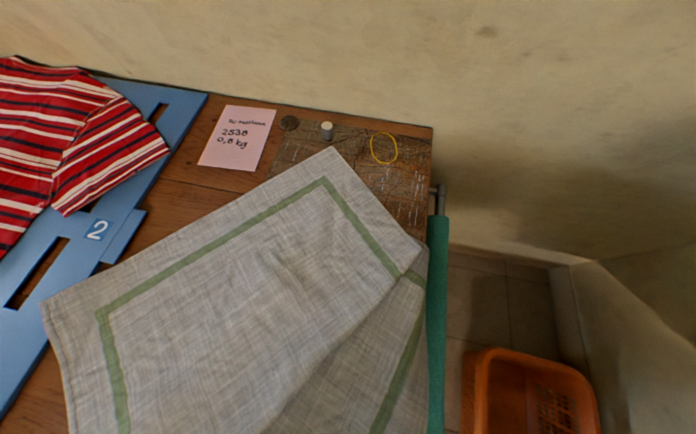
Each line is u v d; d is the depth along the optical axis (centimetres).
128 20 33.9
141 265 29.6
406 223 32.2
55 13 35.3
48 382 24.6
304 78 36.9
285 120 39.7
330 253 30.0
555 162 42.5
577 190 48.5
